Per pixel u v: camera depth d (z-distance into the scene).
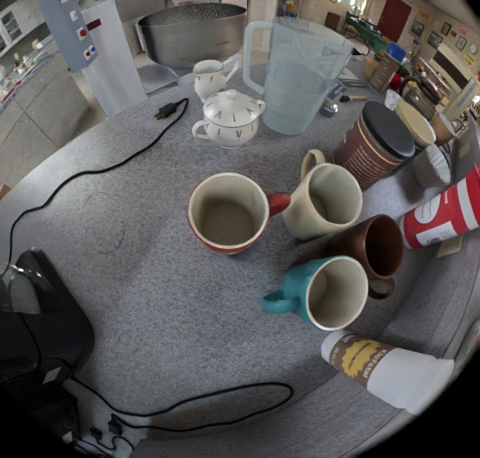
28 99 0.873
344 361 0.113
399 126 0.187
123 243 0.253
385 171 0.206
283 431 0.071
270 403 0.132
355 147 0.227
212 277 0.234
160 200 0.285
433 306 0.107
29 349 0.055
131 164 0.316
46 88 1.022
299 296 0.150
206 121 0.271
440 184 0.223
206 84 0.325
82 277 0.223
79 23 0.430
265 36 2.021
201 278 0.234
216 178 0.198
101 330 0.186
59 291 0.181
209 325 0.203
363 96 0.402
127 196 0.288
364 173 0.232
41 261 0.199
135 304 0.212
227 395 0.145
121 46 0.753
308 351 0.174
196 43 0.889
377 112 0.196
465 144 0.290
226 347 0.187
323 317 0.159
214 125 0.265
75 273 0.225
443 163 0.240
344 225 0.167
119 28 0.655
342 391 0.101
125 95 1.036
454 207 0.117
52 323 0.117
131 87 1.019
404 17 1.815
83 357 0.136
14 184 0.929
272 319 0.204
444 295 0.099
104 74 0.823
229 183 0.214
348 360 0.109
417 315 0.125
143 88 1.085
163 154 0.324
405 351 0.060
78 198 0.287
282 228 0.263
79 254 0.240
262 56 2.172
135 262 0.241
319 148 0.327
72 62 0.542
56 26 0.349
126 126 0.361
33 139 1.064
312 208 0.177
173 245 0.254
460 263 0.105
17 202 0.280
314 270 0.151
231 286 0.228
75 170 0.315
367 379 0.065
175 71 1.162
